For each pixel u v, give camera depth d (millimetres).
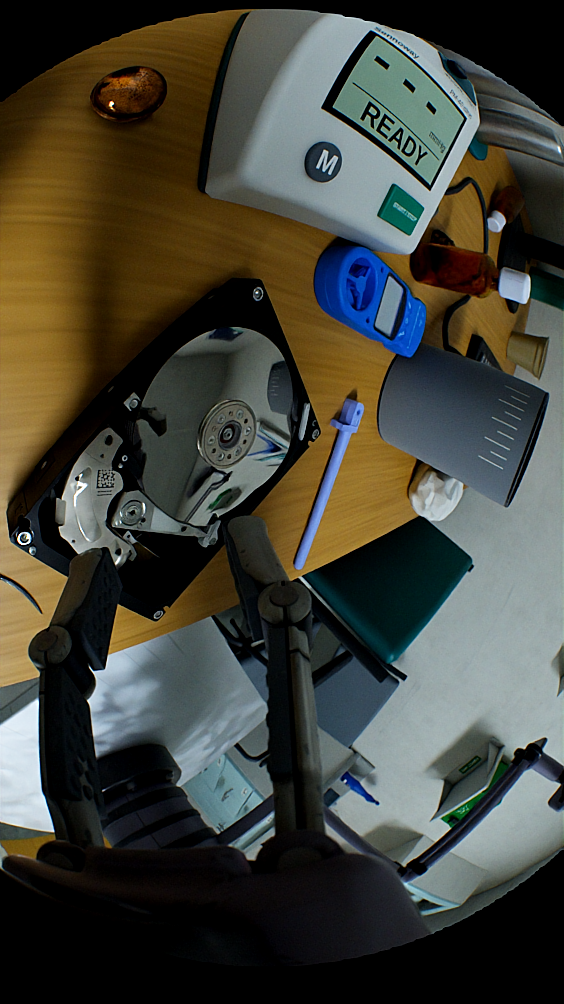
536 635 728
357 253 168
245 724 653
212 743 589
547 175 270
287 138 84
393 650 478
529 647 742
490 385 223
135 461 135
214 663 441
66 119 62
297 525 286
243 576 82
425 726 1015
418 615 546
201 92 86
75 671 65
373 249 182
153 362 127
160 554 189
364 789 1145
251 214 139
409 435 277
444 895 585
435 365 253
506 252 354
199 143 103
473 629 883
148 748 419
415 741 1046
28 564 140
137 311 130
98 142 78
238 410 160
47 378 116
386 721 1146
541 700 693
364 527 386
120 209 102
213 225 131
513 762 349
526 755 322
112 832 294
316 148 89
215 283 147
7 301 91
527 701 730
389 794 1140
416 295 262
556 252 332
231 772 1158
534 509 730
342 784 1332
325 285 178
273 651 61
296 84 64
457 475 262
